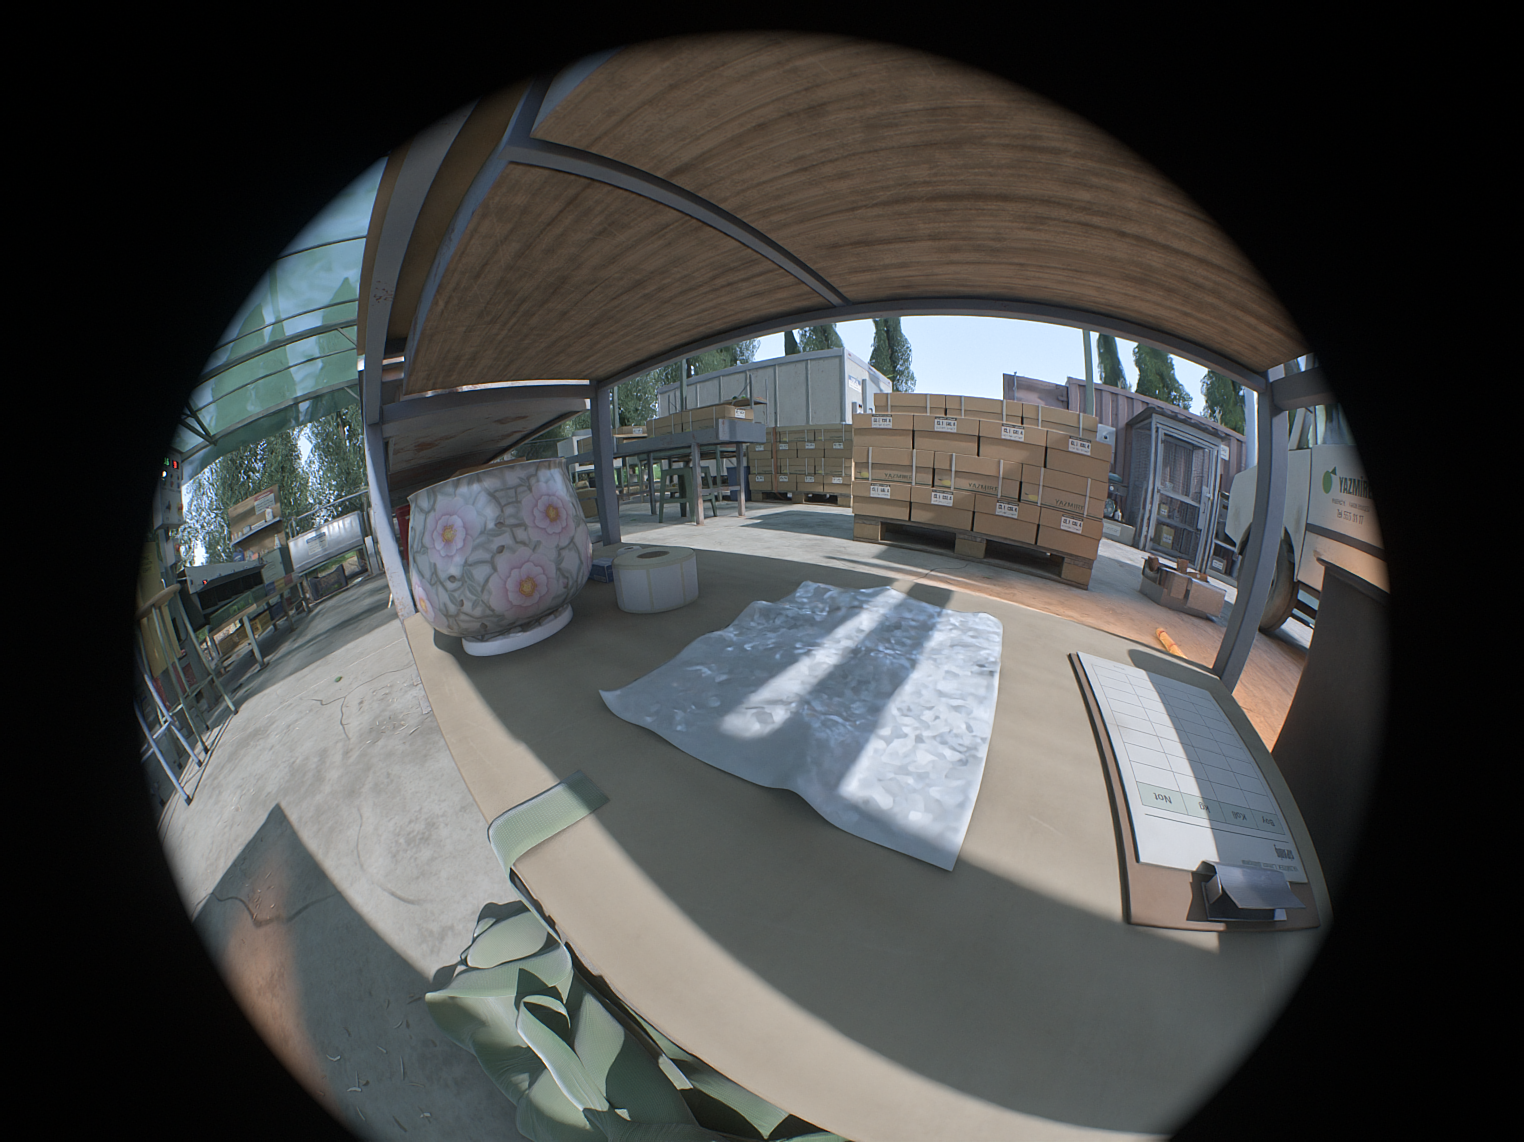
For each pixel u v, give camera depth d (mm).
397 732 513
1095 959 84
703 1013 97
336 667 770
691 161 99
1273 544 144
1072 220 79
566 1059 126
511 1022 161
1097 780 177
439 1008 147
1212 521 2283
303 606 2284
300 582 1649
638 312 381
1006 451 1234
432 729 533
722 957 119
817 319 414
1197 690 234
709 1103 127
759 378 5227
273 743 387
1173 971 56
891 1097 61
